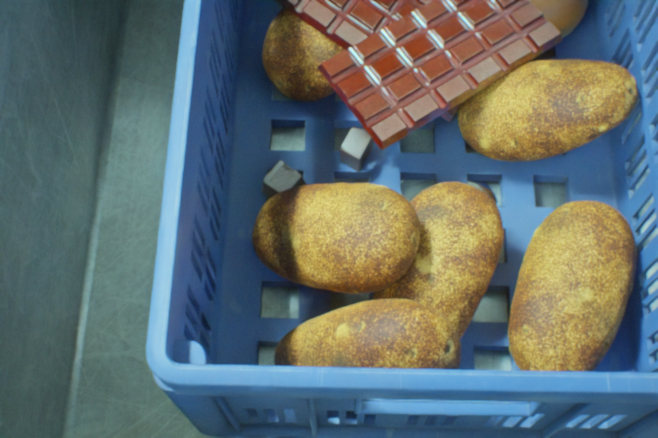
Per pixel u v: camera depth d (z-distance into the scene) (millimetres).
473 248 535
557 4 613
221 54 574
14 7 468
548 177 624
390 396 418
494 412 458
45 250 527
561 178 625
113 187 635
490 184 634
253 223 608
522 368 535
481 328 576
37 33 505
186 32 483
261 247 569
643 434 516
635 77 578
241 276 592
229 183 619
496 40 589
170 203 441
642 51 564
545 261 544
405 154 628
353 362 479
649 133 549
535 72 577
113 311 598
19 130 480
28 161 495
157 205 629
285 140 649
